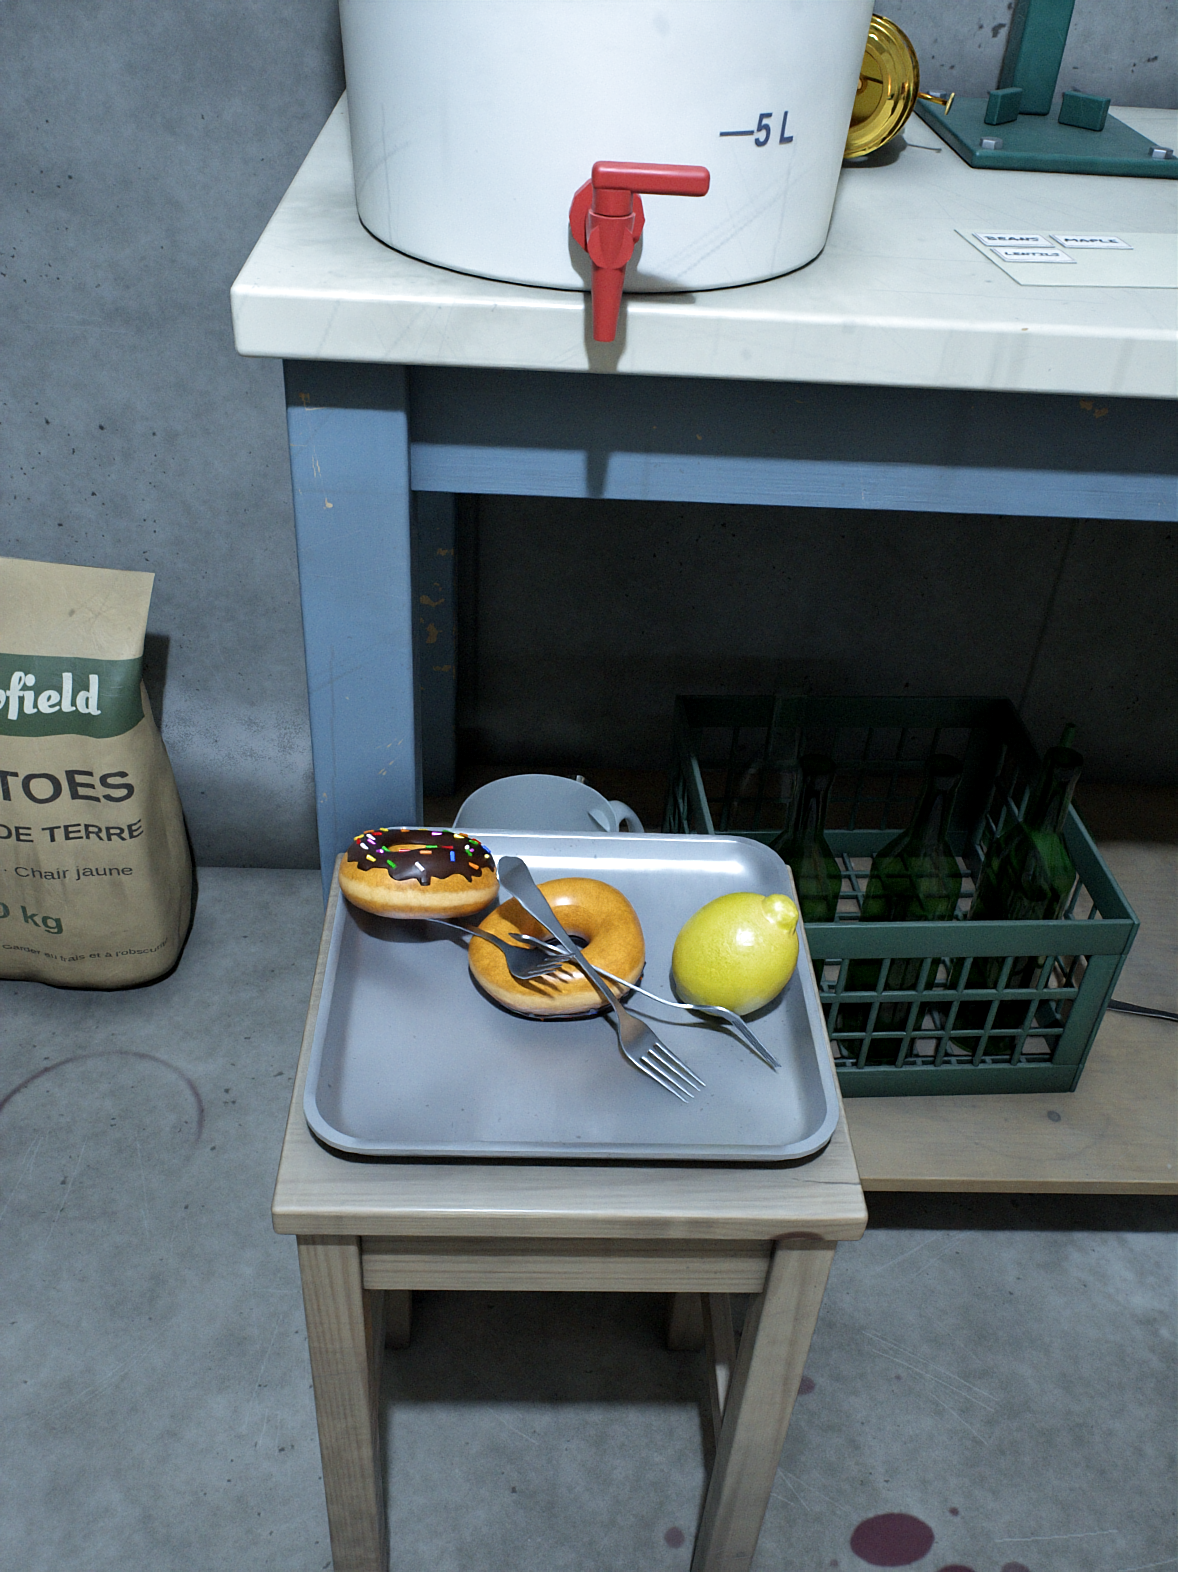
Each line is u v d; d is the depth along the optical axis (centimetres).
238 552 142.4
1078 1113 120.4
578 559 143.9
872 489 79.4
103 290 126.4
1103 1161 116.4
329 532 77.8
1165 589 148.0
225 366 130.9
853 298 71.0
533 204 66.6
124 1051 143.2
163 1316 119.7
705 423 76.7
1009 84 105.5
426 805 150.0
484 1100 74.5
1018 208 87.9
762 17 62.8
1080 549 144.8
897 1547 107.5
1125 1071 124.7
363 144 71.6
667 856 90.8
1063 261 77.9
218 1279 122.8
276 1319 120.0
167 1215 127.8
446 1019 79.1
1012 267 76.7
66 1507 106.5
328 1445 83.6
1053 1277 127.8
